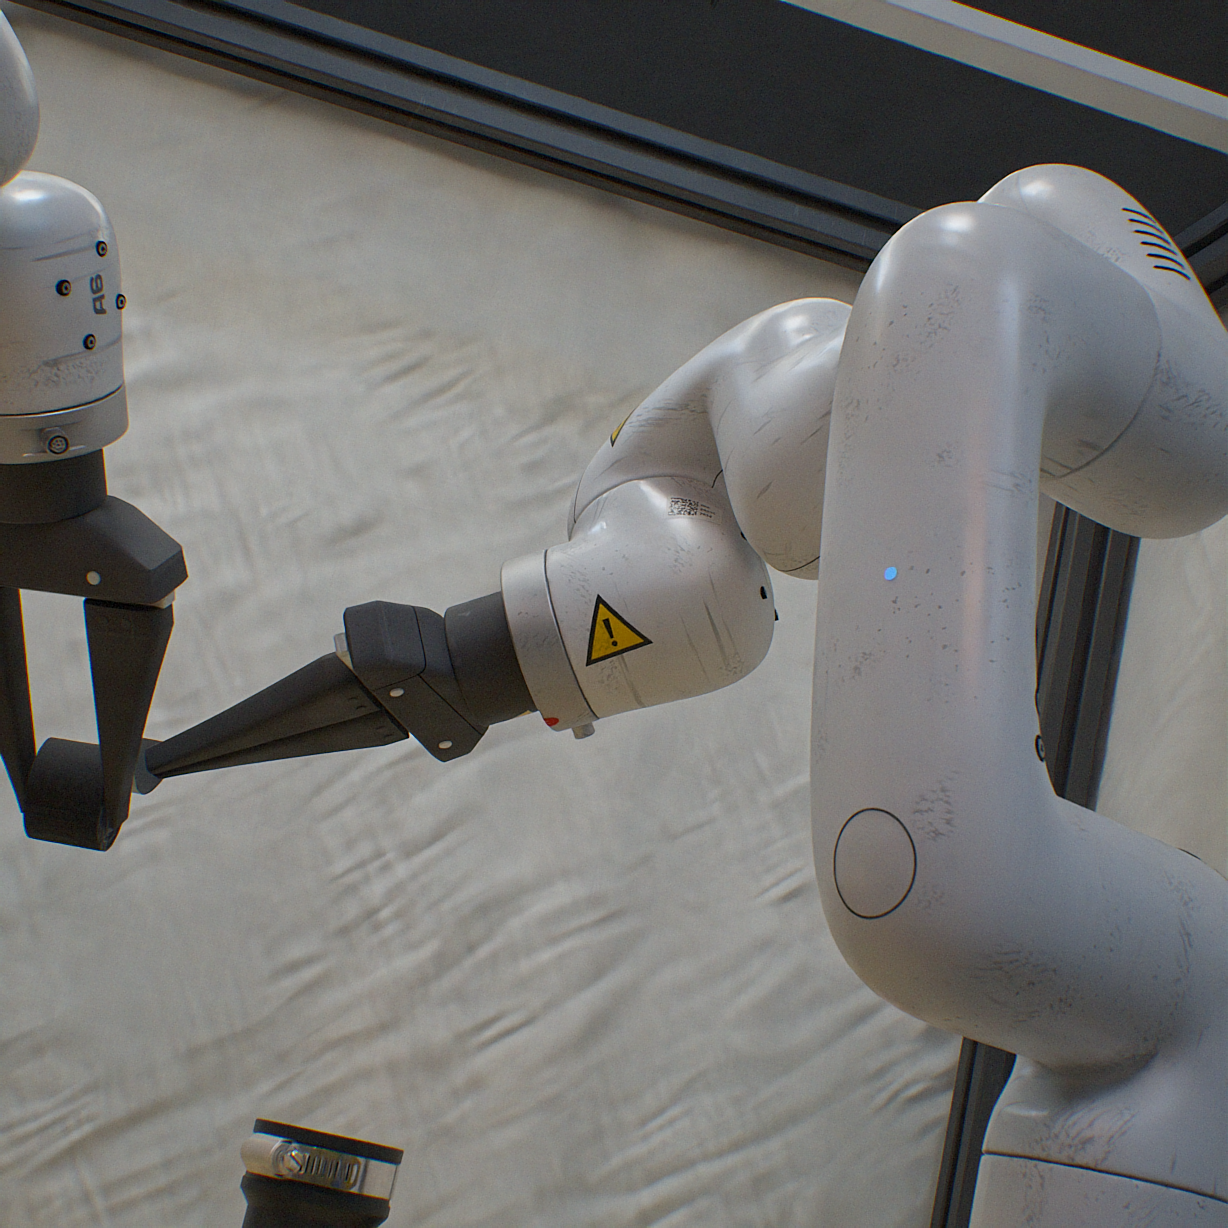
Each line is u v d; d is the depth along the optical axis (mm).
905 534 723
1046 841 689
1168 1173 721
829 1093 1490
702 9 4771
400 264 1512
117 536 964
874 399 752
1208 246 1474
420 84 1488
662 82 5110
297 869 1425
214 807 1413
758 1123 1471
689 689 1001
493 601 1012
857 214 1563
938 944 682
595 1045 1452
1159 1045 733
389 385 1496
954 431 728
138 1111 1368
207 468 1454
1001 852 681
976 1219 749
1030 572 713
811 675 1536
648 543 989
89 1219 1352
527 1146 1426
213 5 1468
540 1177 1424
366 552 1472
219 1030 1390
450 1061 1430
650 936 1480
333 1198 884
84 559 966
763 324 977
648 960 1478
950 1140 1485
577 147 1509
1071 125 4912
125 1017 1379
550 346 1529
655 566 980
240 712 1026
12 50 861
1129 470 807
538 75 5201
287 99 1514
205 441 1458
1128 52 4584
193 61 1504
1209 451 815
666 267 1566
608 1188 1446
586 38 4991
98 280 931
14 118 863
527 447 1513
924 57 4769
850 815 704
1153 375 793
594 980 1456
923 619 708
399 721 1026
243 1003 1399
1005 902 680
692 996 1481
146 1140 1366
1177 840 1409
